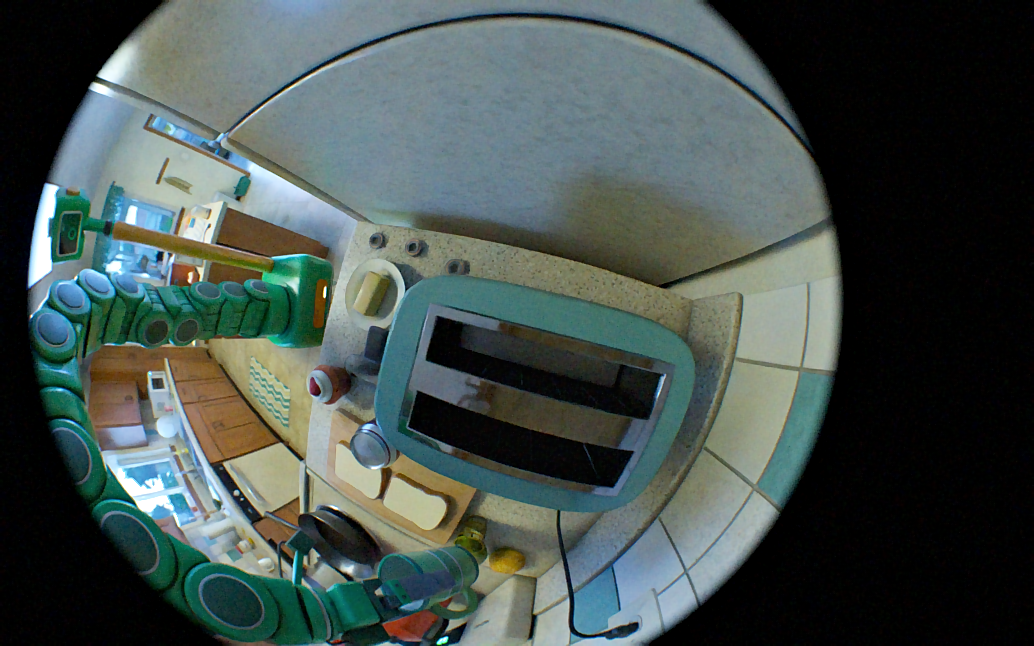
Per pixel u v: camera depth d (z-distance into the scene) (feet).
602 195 0.568
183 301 1.026
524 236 1.180
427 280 0.541
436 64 0.314
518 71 0.283
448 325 0.611
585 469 0.406
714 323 0.506
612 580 0.291
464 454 0.456
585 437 0.369
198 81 0.248
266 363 6.340
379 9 0.181
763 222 0.174
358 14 0.189
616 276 0.867
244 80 0.321
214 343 8.561
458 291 0.504
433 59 0.301
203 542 1.605
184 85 0.232
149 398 4.000
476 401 0.462
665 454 0.285
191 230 3.849
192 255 1.359
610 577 0.316
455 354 0.655
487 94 0.370
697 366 0.557
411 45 0.270
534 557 0.775
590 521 0.719
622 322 0.373
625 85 0.203
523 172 0.630
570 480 0.366
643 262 0.856
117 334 0.461
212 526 2.041
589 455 0.472
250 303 1.618
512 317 0.457
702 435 0.389
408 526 1.030
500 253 1.077
